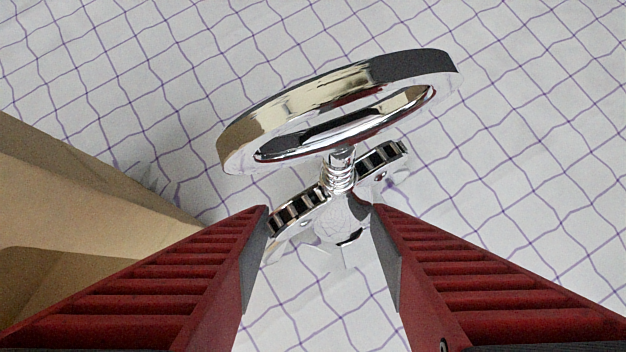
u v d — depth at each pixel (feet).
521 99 0.828
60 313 0.261
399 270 0.364
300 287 0.739
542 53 0.857
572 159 0.787
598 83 0.832
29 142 0.484
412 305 0.320
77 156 0.593
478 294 0.278
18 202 0.292
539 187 0.774
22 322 0.241
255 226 0.458
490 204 0.768
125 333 0.244
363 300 0.728
